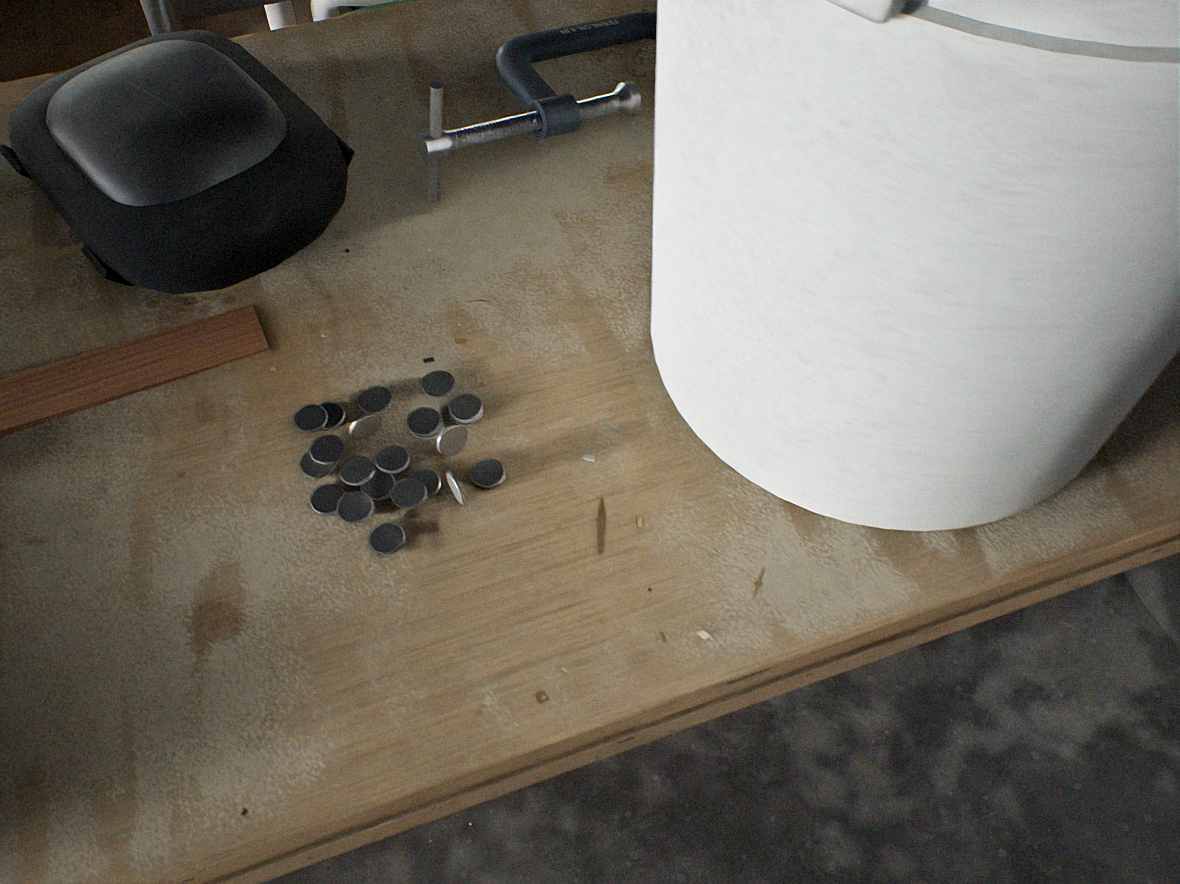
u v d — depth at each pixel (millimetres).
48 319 639
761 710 1507
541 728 506
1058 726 1501
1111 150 351
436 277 662
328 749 499
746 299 480
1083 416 495
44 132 670
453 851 1396
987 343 435
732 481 583
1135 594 1616
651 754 1470
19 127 678
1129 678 1542
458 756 498
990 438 493
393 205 696
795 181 410
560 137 735
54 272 660
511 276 664
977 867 1396
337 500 571
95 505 569
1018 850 1408
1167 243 392
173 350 624
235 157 647
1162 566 1643
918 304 425
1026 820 1430
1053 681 1538
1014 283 405
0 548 554
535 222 690
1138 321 433
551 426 602
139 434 595
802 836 1413
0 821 479
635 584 548
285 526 564
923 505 544
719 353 526
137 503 570
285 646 527
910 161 374
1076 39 320
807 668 544
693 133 450
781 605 543
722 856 1398
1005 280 404
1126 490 584
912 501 541
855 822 1424
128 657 522
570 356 630
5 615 534
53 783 489
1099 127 343
